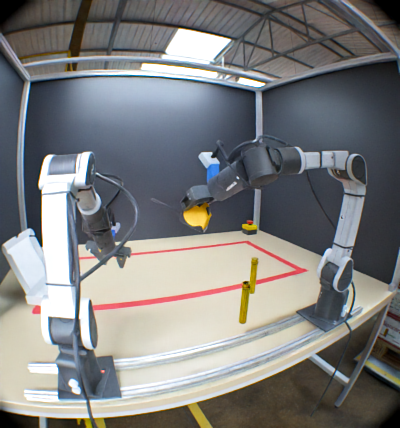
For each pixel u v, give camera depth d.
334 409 0.890
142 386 0.396
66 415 0.326
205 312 0.720
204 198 0.565
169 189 1.430
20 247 0.719
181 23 6.446
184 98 1.355
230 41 7.708
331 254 0.607
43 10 4.064
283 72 9.938
